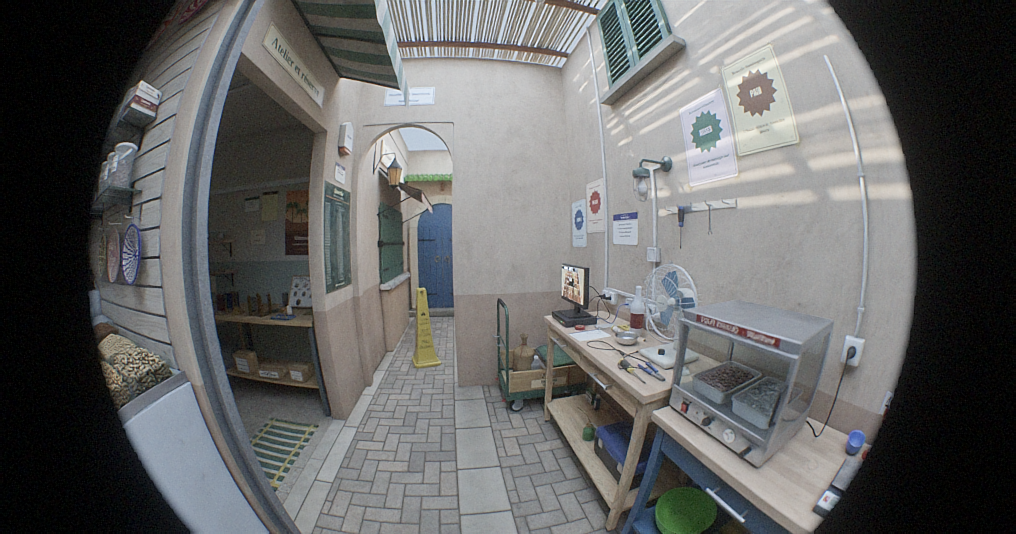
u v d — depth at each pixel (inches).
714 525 23.22
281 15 31.34
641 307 55.54
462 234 99.92
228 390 24.68
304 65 46.74
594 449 53.41
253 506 22.60
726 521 22.79
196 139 21.44
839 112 13.56
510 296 104.08
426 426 75.21
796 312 21.98
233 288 84.24
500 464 59.70
